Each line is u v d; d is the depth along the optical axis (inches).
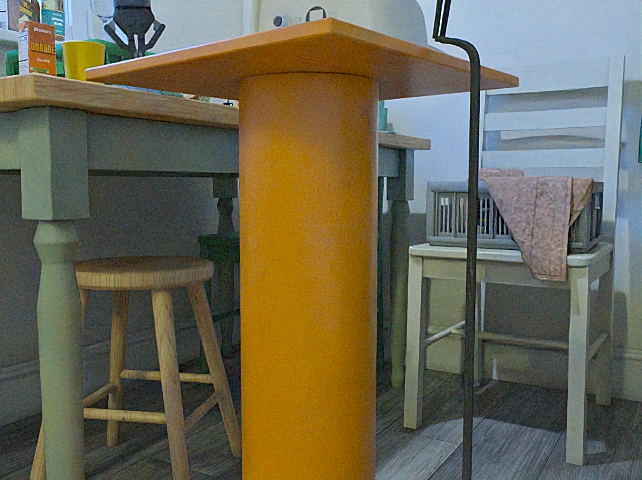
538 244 54.94
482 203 62.08
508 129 73.31
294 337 25.67
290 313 25.62
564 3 72.06
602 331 68.47
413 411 62.74
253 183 26.06
